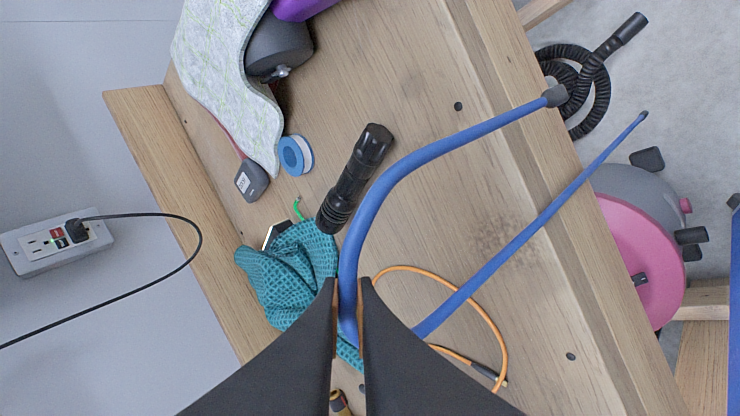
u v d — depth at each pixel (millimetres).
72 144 548
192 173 610
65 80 562
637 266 656
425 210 322
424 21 257
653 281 664
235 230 632
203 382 579
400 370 71
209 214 611
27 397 456
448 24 247
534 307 283
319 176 410
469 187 283
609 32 897
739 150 819
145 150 574
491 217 279
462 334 348
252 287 626
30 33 549
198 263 582
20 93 525
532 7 813
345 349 438
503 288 296
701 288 860
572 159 323
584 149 1030
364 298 110
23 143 513
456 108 264
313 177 418
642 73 883
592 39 925
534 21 846
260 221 555
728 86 794
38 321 479
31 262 450
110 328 523
